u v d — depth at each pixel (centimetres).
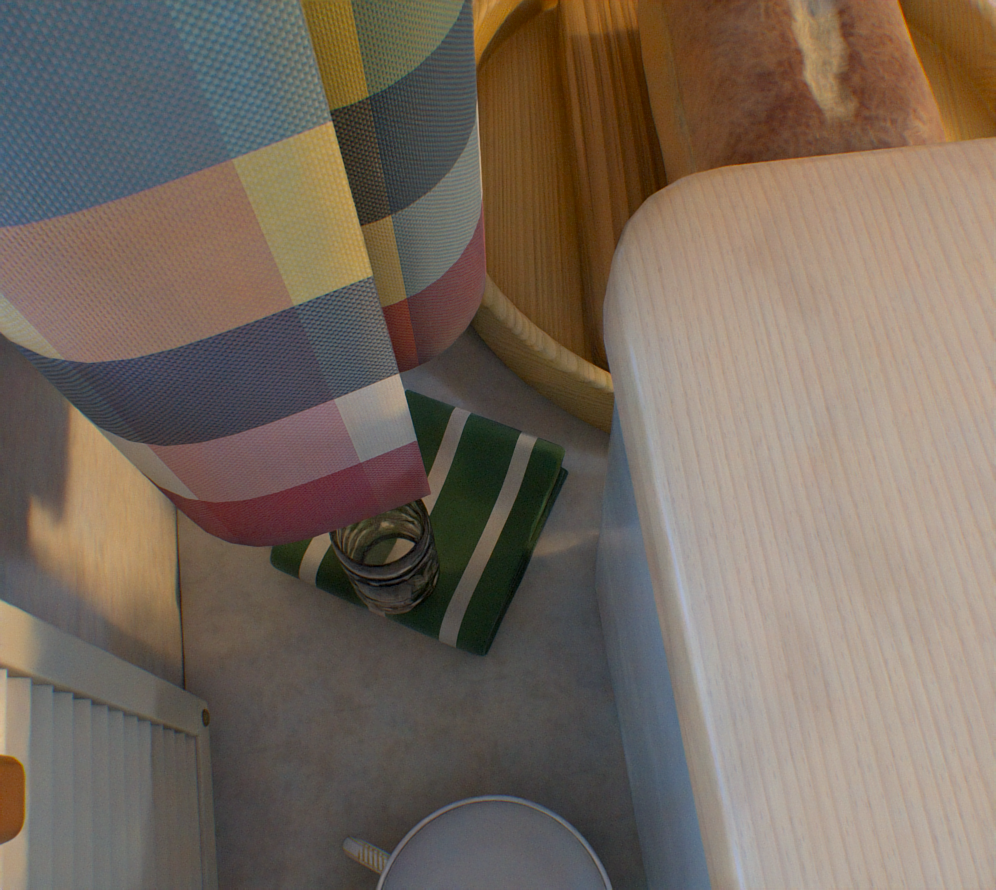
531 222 53.2
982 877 18.2
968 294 22.9
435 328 30.0
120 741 30.4
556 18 57.3
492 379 50.8
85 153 13.1
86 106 12.5
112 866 28.8
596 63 53.6
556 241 52.8
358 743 43.9
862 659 19.8
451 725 44.2
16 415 31.4
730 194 24.2
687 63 41.9
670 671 22.2
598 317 47.7
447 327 30.5
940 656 19.8
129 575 39.8
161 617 43.2
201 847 36.8
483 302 47.3
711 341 22.6
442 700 44.6
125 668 31.2
